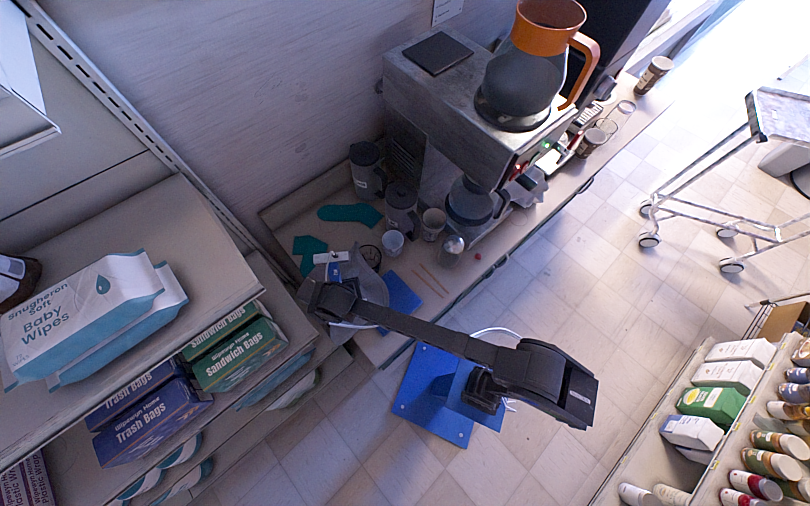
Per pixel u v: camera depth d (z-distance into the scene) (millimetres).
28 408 424
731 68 2887
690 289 1894
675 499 1218
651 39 1761
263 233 1026
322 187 1026
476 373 770
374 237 1015
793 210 2167
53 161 475
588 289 1887
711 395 1346
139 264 442
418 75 680
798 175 2244
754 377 1315
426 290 934
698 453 1286
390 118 856
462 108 633
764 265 1972
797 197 2219
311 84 744
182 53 531
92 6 426
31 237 529
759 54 2990
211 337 732
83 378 427
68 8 413
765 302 1743
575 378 433
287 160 867
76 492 683
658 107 1313
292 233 1019
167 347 467
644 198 2201
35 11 359
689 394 1445
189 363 777
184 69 550
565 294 1871
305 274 949
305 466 1471
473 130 630
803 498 970
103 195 558
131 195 591
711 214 2145
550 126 618
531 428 1551
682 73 2846
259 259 942
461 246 865
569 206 2163
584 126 1216
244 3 540
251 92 660
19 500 620
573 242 2034
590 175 1142
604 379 1658
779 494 959
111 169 536
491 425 864
